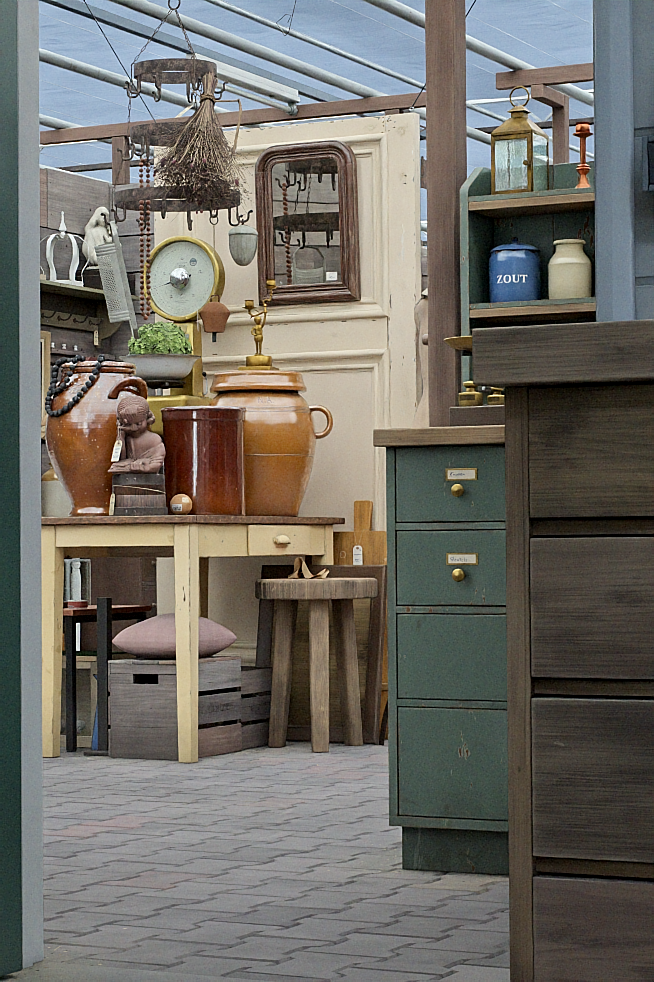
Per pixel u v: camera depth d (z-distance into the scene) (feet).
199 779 21.496
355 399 26.236
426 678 15.249
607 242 10.350
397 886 14.690
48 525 23.808
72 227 35.422
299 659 25.620
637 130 10.350
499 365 8.137
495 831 15.156
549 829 8.165
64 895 14.414
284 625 24.697
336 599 24.804
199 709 23.588
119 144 36.409
